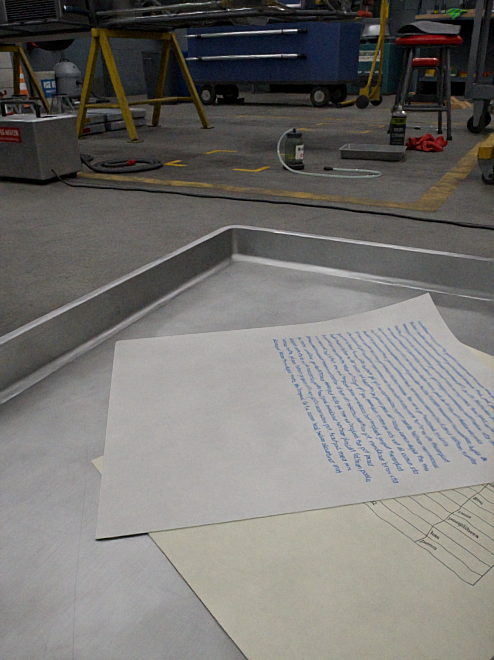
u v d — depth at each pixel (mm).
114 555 254
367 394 372
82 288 999
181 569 245
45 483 299
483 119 3040
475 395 368
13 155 1885
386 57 6555
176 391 380
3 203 1650
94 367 414
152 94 5633
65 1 2713
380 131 3198
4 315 896
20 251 1209
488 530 262
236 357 423
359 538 260
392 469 303
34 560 251
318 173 1995
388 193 1677
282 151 2511
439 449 318
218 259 612
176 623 222
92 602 231
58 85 6323
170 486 294
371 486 291
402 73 2912
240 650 211
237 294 539
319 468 305
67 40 4098
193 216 1457
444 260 532
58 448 326
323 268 593
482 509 275
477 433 330
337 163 2189
